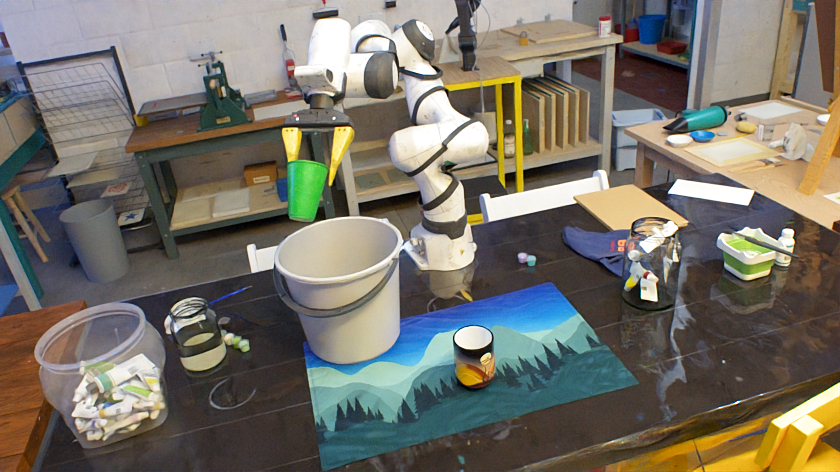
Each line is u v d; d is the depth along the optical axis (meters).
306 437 1.165
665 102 5.085
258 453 1.142
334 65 1.222
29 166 4.115
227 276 3.290
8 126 3.250
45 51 3.450
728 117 2.525
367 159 3.945
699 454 1.397
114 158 3.808
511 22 4.051
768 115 2.495
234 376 1.350
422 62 1.658
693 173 2.239
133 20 3.496
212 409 1.263
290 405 1.249
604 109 3.679
